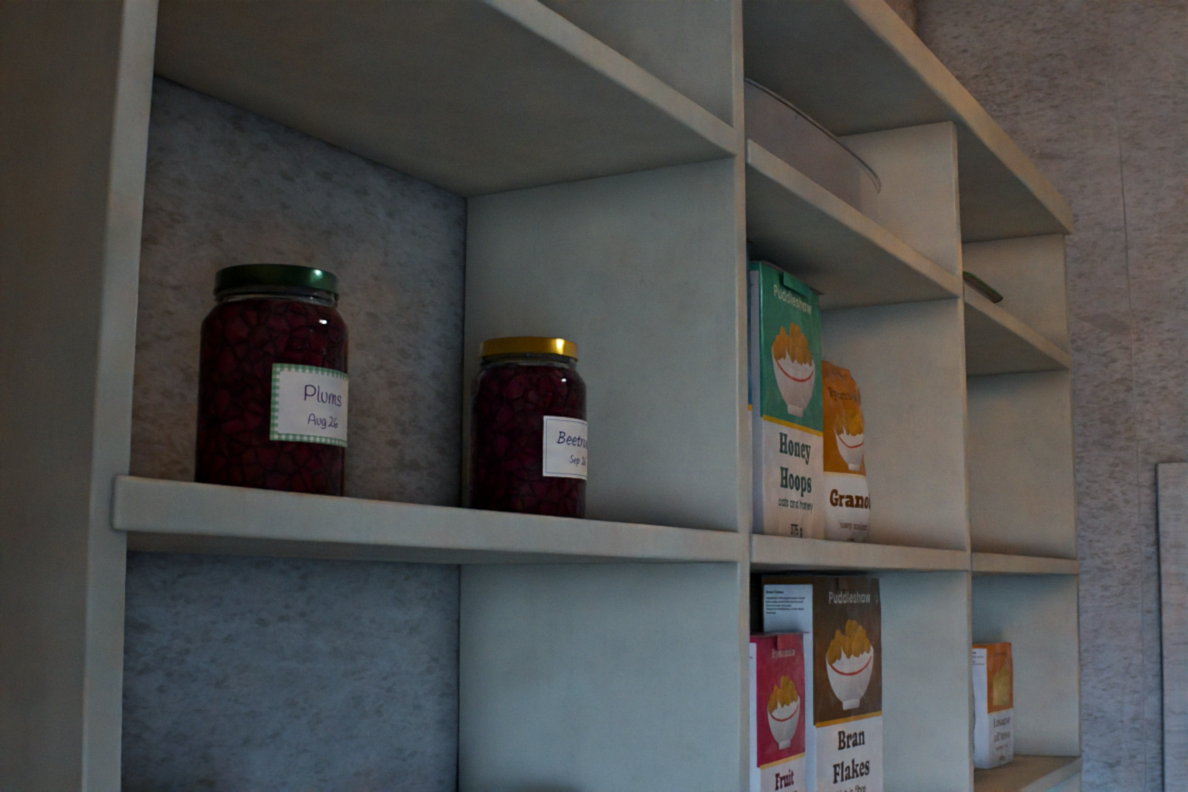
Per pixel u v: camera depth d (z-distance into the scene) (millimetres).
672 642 1215
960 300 1841
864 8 1538
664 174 1276
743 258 1245
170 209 1043
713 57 1268
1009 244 2494
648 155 1239
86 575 612
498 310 1342
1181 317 2453
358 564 1204
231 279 875
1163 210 2490
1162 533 2404
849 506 1726
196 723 1029
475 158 1247
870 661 1706
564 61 1017
